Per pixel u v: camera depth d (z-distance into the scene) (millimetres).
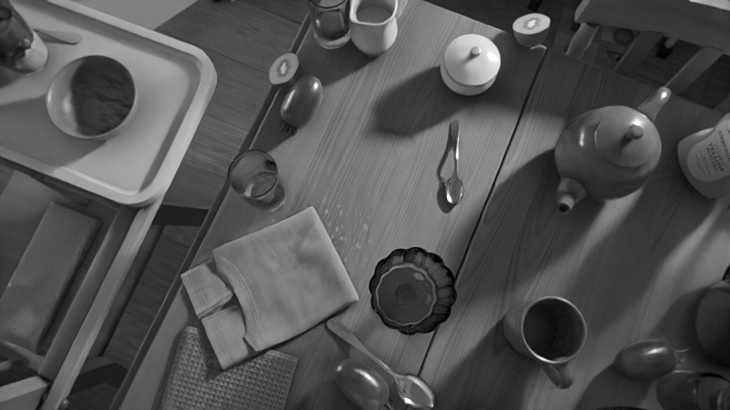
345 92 836
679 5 740
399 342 756
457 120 824
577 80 835
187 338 754
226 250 768
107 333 970
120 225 828
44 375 784
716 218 788
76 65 798
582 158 707
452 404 738
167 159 798
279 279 765
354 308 766
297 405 740
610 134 685
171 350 757
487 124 822
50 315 967
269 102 856
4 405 687
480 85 778
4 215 1017
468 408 705
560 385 674
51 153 815
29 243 997
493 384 743
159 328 766
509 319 725
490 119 824
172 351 757
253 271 768
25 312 969
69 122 805
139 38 851
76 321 799
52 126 824
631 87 832
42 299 973
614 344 753
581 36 831
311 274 765
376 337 758
